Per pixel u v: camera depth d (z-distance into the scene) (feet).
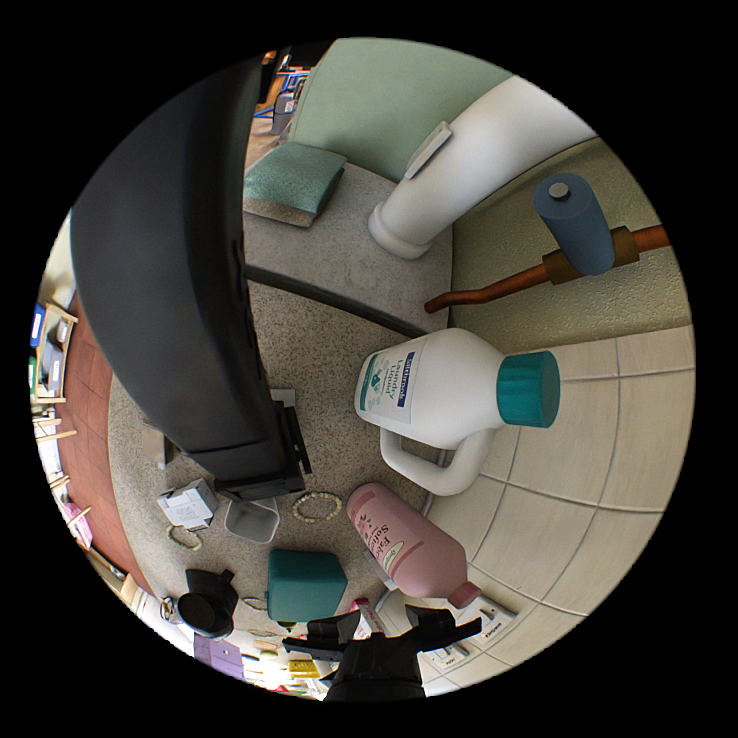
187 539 0.571
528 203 0.812
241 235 0.168
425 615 0.253
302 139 1.071
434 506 1.058
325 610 0.577
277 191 0.762
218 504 0.697
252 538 0.583
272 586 0.522
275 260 1.011
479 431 0.421
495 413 0.385
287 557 0.716
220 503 0.703
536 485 0.572
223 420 0.207
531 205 0.790
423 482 0.526
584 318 0.535
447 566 0.387
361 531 0.710
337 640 0.197
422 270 1.390
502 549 0.545
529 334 0.844
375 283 1.233
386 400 0.675
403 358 0.651
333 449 0.939
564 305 0.646
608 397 0.376
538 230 0.773
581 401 0.499
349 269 1.175
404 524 0.604
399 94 0.490
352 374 1.000
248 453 0.278
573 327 0.595
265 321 0.863
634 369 0.263
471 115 0.273
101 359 1.894
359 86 0.434
